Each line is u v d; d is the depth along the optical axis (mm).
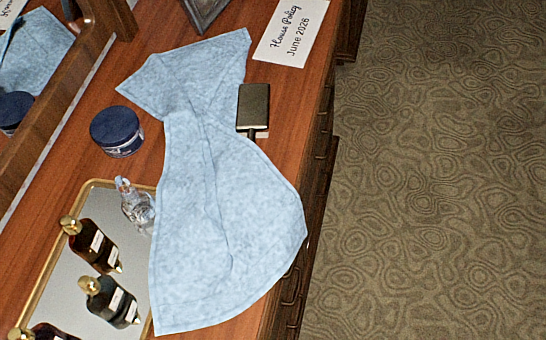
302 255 1212
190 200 771
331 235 1599
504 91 1872
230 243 714
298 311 1314
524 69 1924
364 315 1448
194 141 847
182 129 860
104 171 845
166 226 762
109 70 982
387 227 1599
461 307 1438
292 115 880
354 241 1581
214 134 841
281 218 753
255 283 703
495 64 1951
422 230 1583
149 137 879
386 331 1418
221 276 710
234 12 1050
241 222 739
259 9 1049
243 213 746
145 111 914
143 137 867
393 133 1805
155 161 848
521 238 1541
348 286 1500
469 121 1807
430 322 1422
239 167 773
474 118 1813
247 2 1065
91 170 848
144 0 1098
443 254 1532
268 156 834
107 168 848
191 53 968
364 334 1418
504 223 1573
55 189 832
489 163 1701
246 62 963
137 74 964
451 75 1938
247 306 690
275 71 944
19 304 723
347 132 1824
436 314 1433
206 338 674
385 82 1945
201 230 735
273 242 735
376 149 1772
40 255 765
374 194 1670
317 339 1421
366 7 1988
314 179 1232
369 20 2152
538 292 1444
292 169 816
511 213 1590
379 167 1728
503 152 1721
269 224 750
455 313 1430
